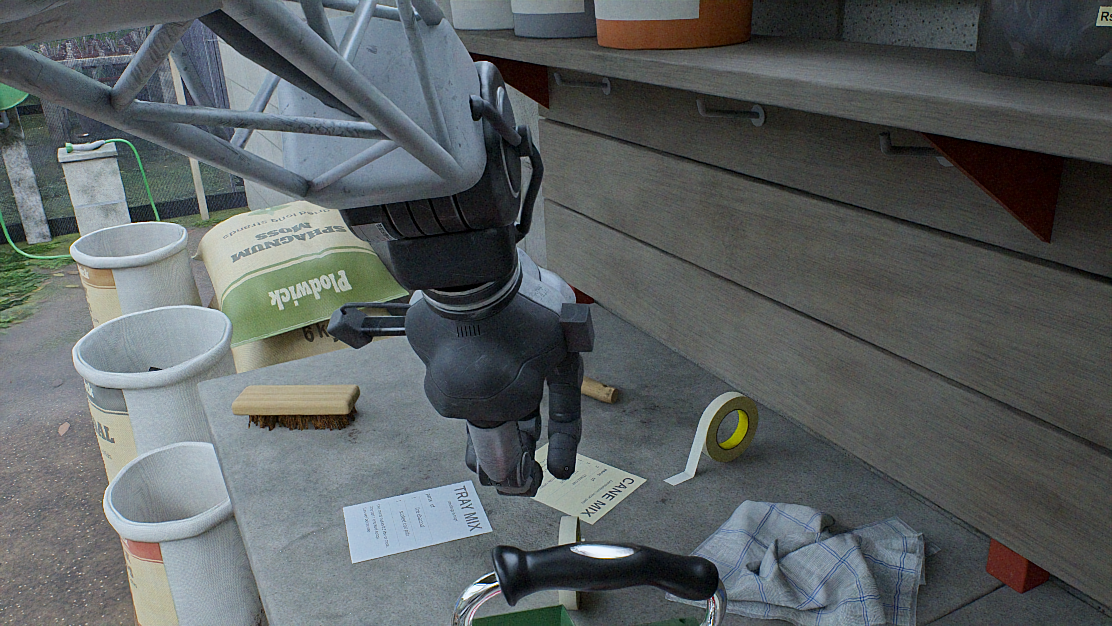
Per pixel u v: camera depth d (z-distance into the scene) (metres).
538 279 0.556
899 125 0.541
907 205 0.806
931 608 0.801
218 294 2.390
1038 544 0.759
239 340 2.295
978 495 0.805
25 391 3.165
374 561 0.901
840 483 0.993
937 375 0.826
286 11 0.180
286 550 0.924
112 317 2.504
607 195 1.292
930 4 0.815
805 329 0.968
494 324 0.502
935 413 0.829
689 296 1.158
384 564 0.896
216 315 2.001
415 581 0.869
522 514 0.965
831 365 0.943
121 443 1.784
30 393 3.147
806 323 0.964
